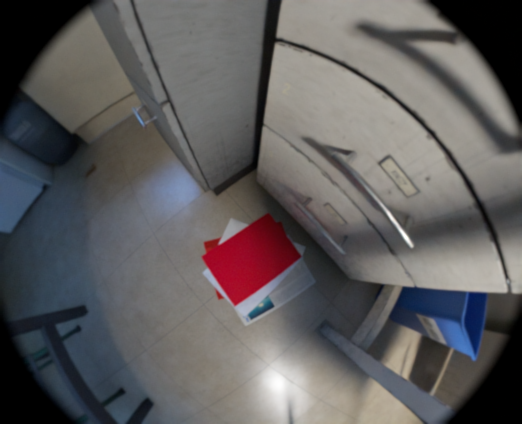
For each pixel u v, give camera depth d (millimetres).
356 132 134
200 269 421
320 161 214
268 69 199
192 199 492
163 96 135
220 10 73
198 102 181
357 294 442
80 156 497
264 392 297
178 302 377
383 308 266
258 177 438
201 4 59
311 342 375
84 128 443
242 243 461
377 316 262
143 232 430
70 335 207
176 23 66
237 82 192
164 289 383
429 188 98
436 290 225
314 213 333
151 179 499
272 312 402
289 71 131
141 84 141
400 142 100
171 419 206
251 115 292
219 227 471
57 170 446
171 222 456
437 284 132
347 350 244
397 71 59
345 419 245
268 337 373
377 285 460
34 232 310
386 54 54
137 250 407
